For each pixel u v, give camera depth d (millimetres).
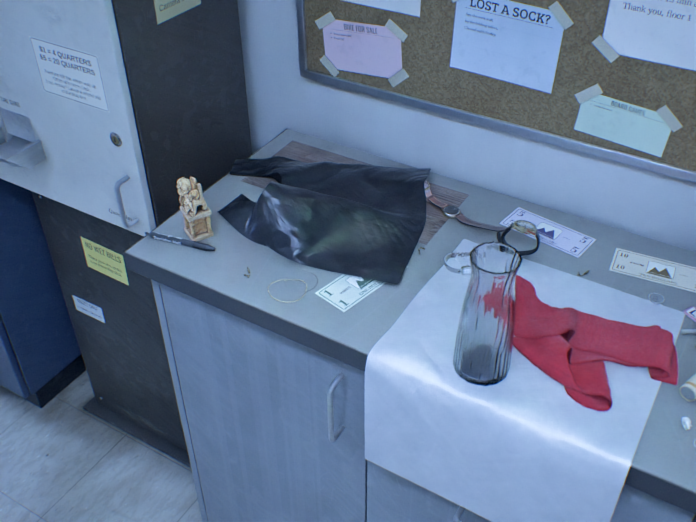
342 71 1571
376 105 1596
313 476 1524
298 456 1512
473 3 1346
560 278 1316
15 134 1661
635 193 1404
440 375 1145
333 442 1421
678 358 1173
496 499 1184
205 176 1689
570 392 1117
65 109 1518
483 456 1145
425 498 1366
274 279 1322
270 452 1560
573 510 1107
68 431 2243
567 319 1200
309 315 1253
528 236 1407
